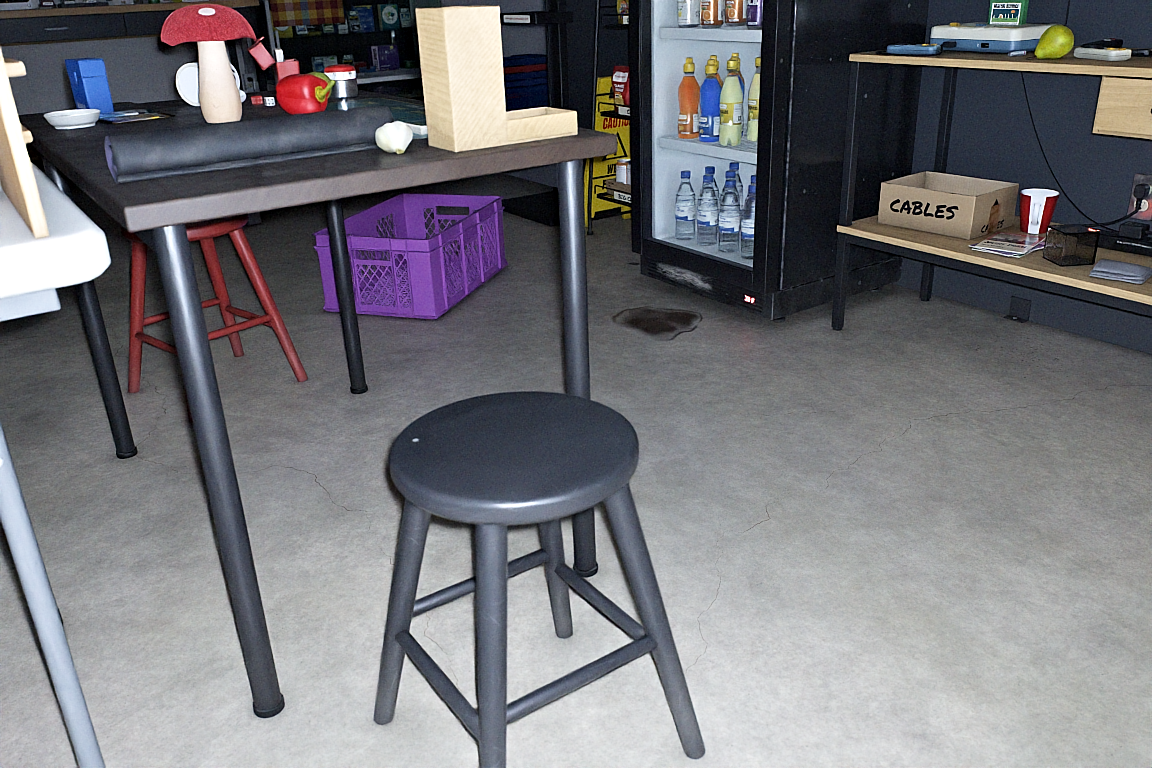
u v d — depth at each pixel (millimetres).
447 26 1176
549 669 1401
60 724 1335
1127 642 1406
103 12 5064
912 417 2130
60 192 1100
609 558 1662
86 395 2436
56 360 2681
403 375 2477
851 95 2410
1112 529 1684
